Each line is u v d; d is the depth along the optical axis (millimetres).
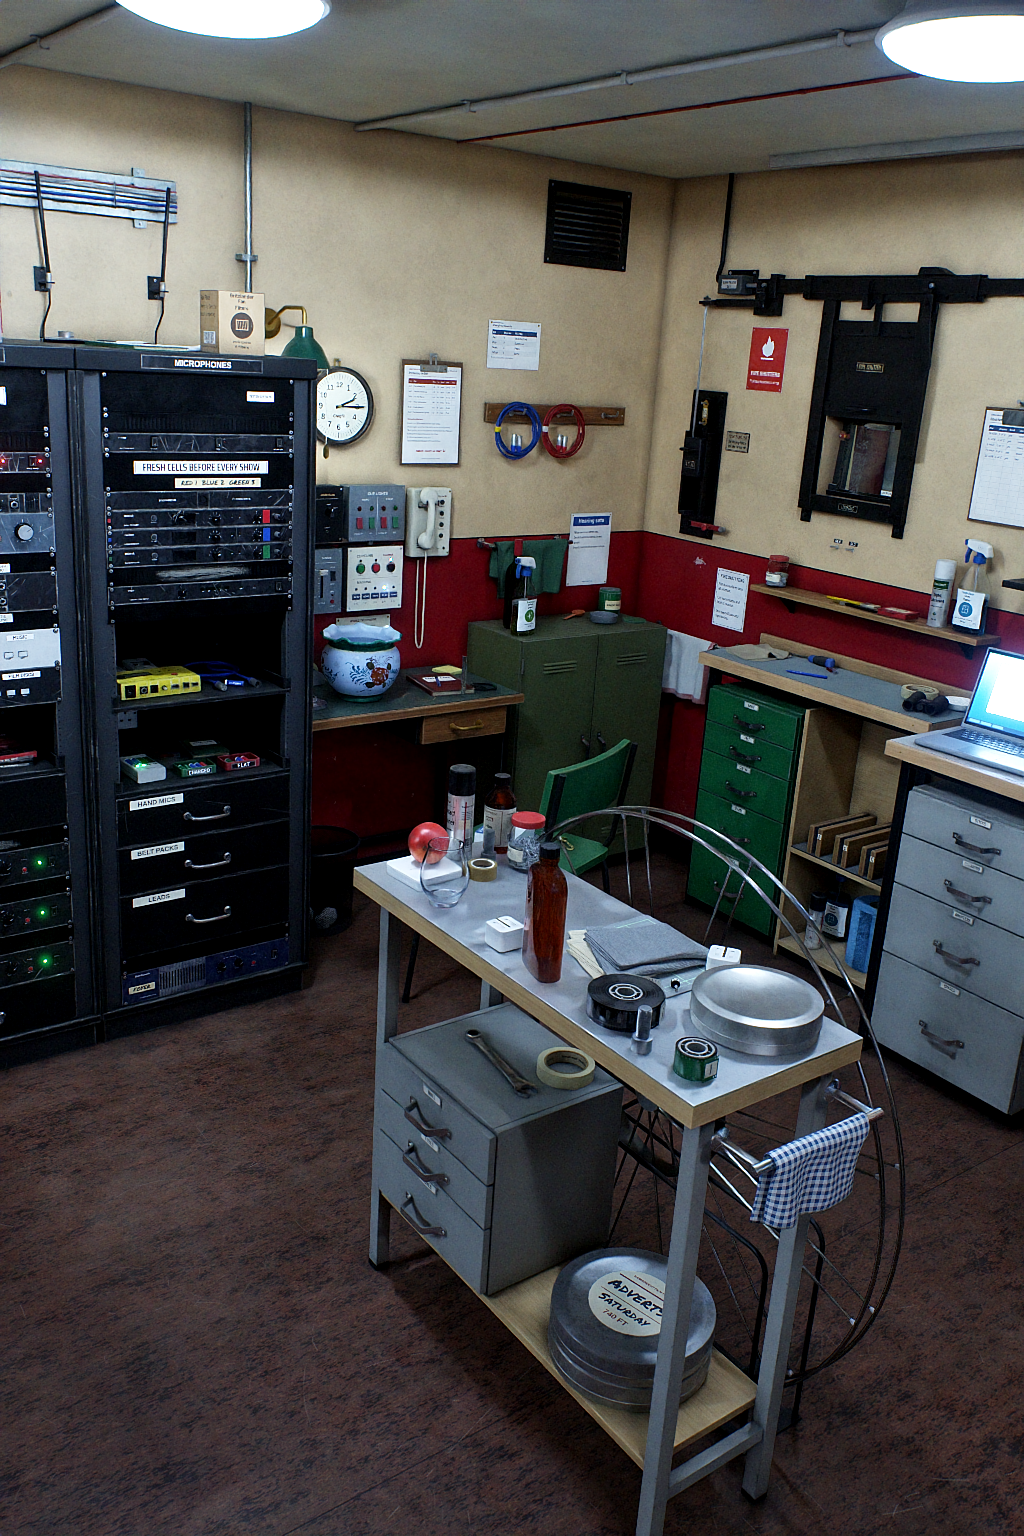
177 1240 2658
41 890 3132
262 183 3552
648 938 2091
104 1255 2602
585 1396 2069
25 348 2750
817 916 4009
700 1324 2107
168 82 3226
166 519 3054
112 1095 3140
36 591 2921
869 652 3991
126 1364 2334
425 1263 2638
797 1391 2301
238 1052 3362
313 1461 2158
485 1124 2194
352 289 3799
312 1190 2840
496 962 2028
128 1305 2474
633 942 2073
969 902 3206
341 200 3701
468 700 3954
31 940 3153
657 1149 3067
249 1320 2456
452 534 4255
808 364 4033
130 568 3036
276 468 3184
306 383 3171
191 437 3033
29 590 2911
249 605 3246
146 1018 3418
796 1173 1700
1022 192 3389
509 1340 2448
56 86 3181
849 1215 2873
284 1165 2919
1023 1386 2418
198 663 3576
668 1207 2861
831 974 3951
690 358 4440
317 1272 2593
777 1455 2230
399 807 4446
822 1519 2112
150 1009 3396
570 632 4333
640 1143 2431
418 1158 2372
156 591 3090
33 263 3264
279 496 3210
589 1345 2049
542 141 3769
